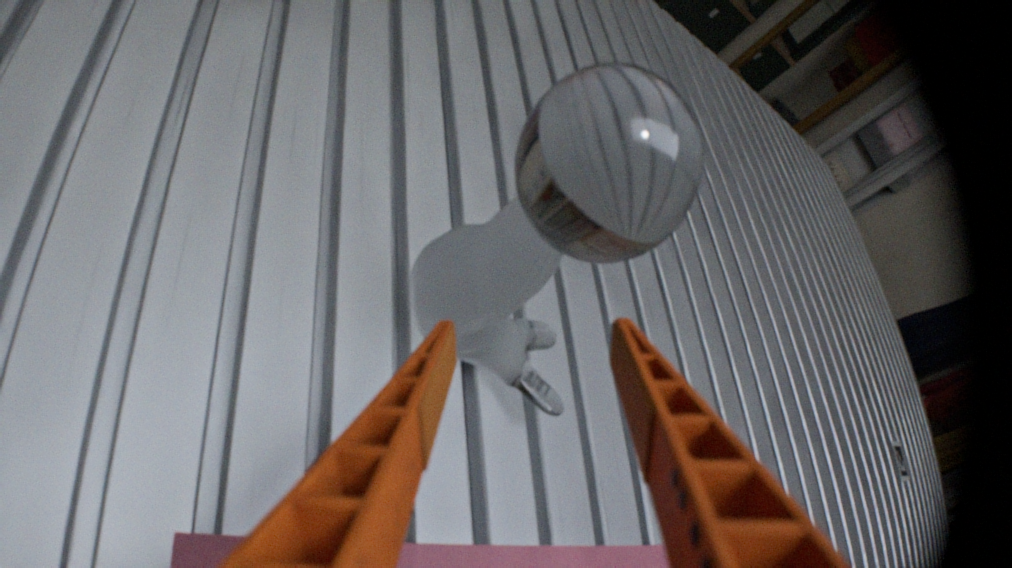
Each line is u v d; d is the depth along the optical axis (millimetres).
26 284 179
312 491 88
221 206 219
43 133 190
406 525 100
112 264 187
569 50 481
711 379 380
